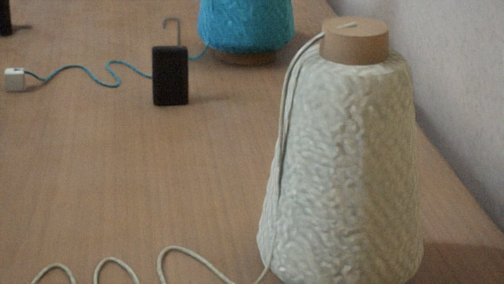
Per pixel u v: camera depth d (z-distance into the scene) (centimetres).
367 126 46.6
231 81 83.5
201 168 67.4
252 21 84.4
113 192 63.7
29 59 87.5
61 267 54.7
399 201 48.6
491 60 66.2
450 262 56.5
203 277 54.3
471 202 63.5
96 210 61.4
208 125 74.5
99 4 104.4
